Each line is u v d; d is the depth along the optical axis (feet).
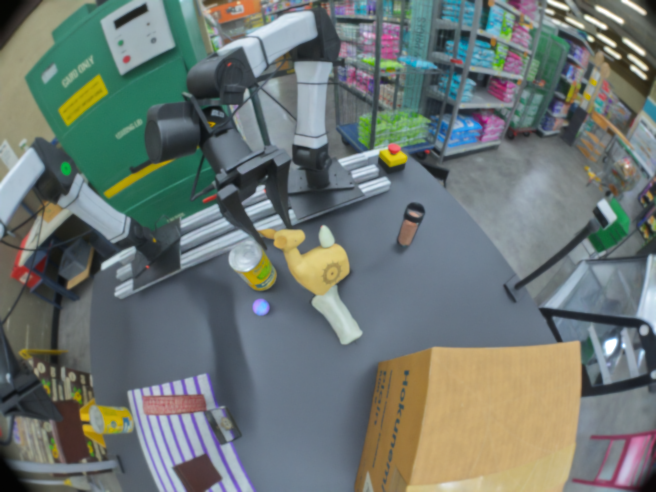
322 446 1.036
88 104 1.527
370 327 1.471
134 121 2.197
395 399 0.689
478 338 1.345
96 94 1.521
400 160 2.180
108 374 1.165
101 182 2.487
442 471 0.313
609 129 5.158
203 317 1.536
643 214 4.184
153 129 0.571
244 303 1.600
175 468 0.629
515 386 0.404
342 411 1.169
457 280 1.610
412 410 0.495
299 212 1.897
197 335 1.455
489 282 1.573
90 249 4.601
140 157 2.680
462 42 3.599
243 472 0.892
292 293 1.634
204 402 1.051
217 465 0.899
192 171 3.420
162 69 1.881
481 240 1.795
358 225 1.941
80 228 4.423
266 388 1.260
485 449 0.323
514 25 2.925
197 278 1.725
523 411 0.356
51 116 1.118
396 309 1.528
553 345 0.440
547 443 0.266
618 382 1.105
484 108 8.081
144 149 2.628
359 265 1.735
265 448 1.018
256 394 1.234
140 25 1.154
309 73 1.198
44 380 1.193
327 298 1.383
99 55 1.128
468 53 3.443
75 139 1.670
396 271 1.690
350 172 2.099
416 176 2.264
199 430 1.043
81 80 1.180
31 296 2.657
